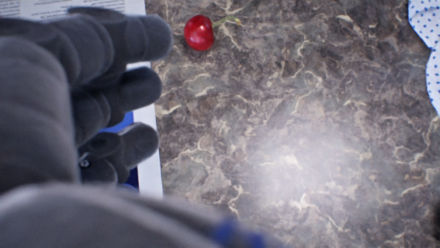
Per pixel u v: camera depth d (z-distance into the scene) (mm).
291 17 252
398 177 223
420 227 215
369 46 246
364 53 245
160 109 235
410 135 230
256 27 250
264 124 232
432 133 230
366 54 244
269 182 223
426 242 213
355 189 221
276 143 229
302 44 247
